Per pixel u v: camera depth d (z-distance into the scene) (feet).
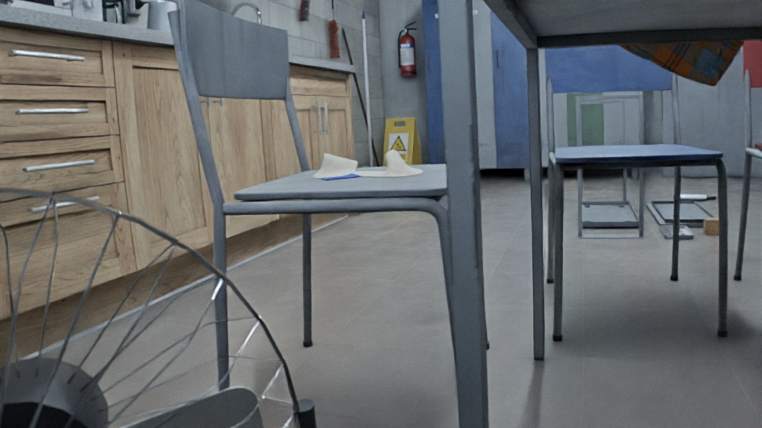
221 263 2.754
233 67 3.268
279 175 7.606
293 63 7.848
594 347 4.008
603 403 3.185
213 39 2.994
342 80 9.739
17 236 3.746
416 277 6.114
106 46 4.569
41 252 3.946
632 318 4.529
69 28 4.044
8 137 3.661
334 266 6.719
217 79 3.050
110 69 4.625
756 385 3.203
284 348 4.224
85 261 4.371
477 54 14.242
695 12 2.699
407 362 3.925
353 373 3.765
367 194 2.635
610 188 12.447
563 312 4.789
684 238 7.182
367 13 15.479
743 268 5.689
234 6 9.305
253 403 1.479
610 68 5.312
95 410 1.443
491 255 6.941
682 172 13.737
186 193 5.722
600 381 3.469
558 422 3.013
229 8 9.163
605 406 3.148
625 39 3.373
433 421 3.099
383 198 2.638
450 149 1.419
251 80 3.503
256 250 7.344
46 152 3.983
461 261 1.458
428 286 5.761
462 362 1.503
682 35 3.280
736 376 3.349
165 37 5.169
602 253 6.738
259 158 7.153
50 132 4.018
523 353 3.988
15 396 1.249
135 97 4.973
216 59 3.038
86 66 4.384
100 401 1.528
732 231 7.467
